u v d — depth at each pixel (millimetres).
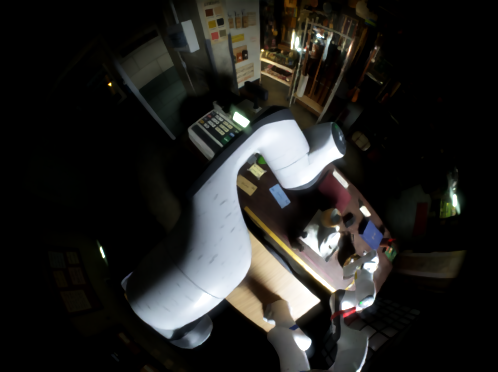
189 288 89
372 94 1888
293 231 703
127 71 754
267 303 619
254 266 717
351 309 233
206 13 343
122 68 672
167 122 1751
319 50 2035
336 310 258
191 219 125
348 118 2081
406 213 1340
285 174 241
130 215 1290
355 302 252
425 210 1203
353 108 2186
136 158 2058
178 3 255
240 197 786
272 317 505
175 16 356
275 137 215
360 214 689
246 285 675
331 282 566
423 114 835
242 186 806
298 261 641
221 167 153
